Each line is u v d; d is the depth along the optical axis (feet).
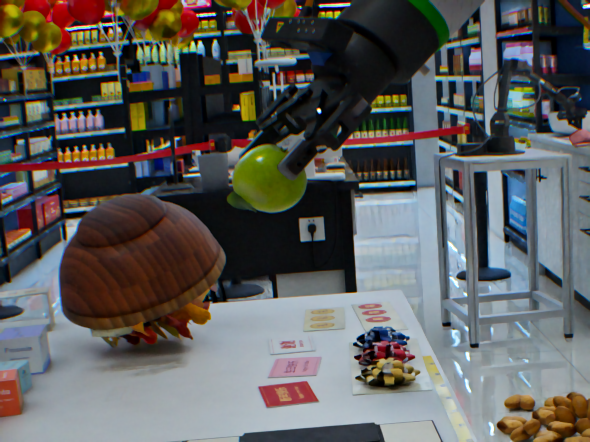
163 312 4.775
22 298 21.555
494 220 25.568
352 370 4.464
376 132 34.696
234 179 3.422
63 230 29.540
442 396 4.072
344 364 4.576
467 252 15.142
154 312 4.761
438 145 36.201
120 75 19.679
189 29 27.909
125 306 4.730
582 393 13.314
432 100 35.651
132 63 20.833
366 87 3.419
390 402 4.036
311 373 4.453
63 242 29.213
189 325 5.458
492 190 25.436
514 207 23.731
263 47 23.545
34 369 4.711
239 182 3.400
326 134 3.283
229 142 19.391
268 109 3.614
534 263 16.964
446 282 16.716
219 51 33.554
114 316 4.756
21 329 4.806
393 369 4.200
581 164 16.349
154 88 21.608
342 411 3.962
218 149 19.412
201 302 4.915
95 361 4.875
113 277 4.688
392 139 19.717
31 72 26.327
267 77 28.619
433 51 3.518
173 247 4.760
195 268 4.830
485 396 13.385
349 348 4.814
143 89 20.179
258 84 20.014
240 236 12.563
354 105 3.303
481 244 20.453
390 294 5.906
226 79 33.468
